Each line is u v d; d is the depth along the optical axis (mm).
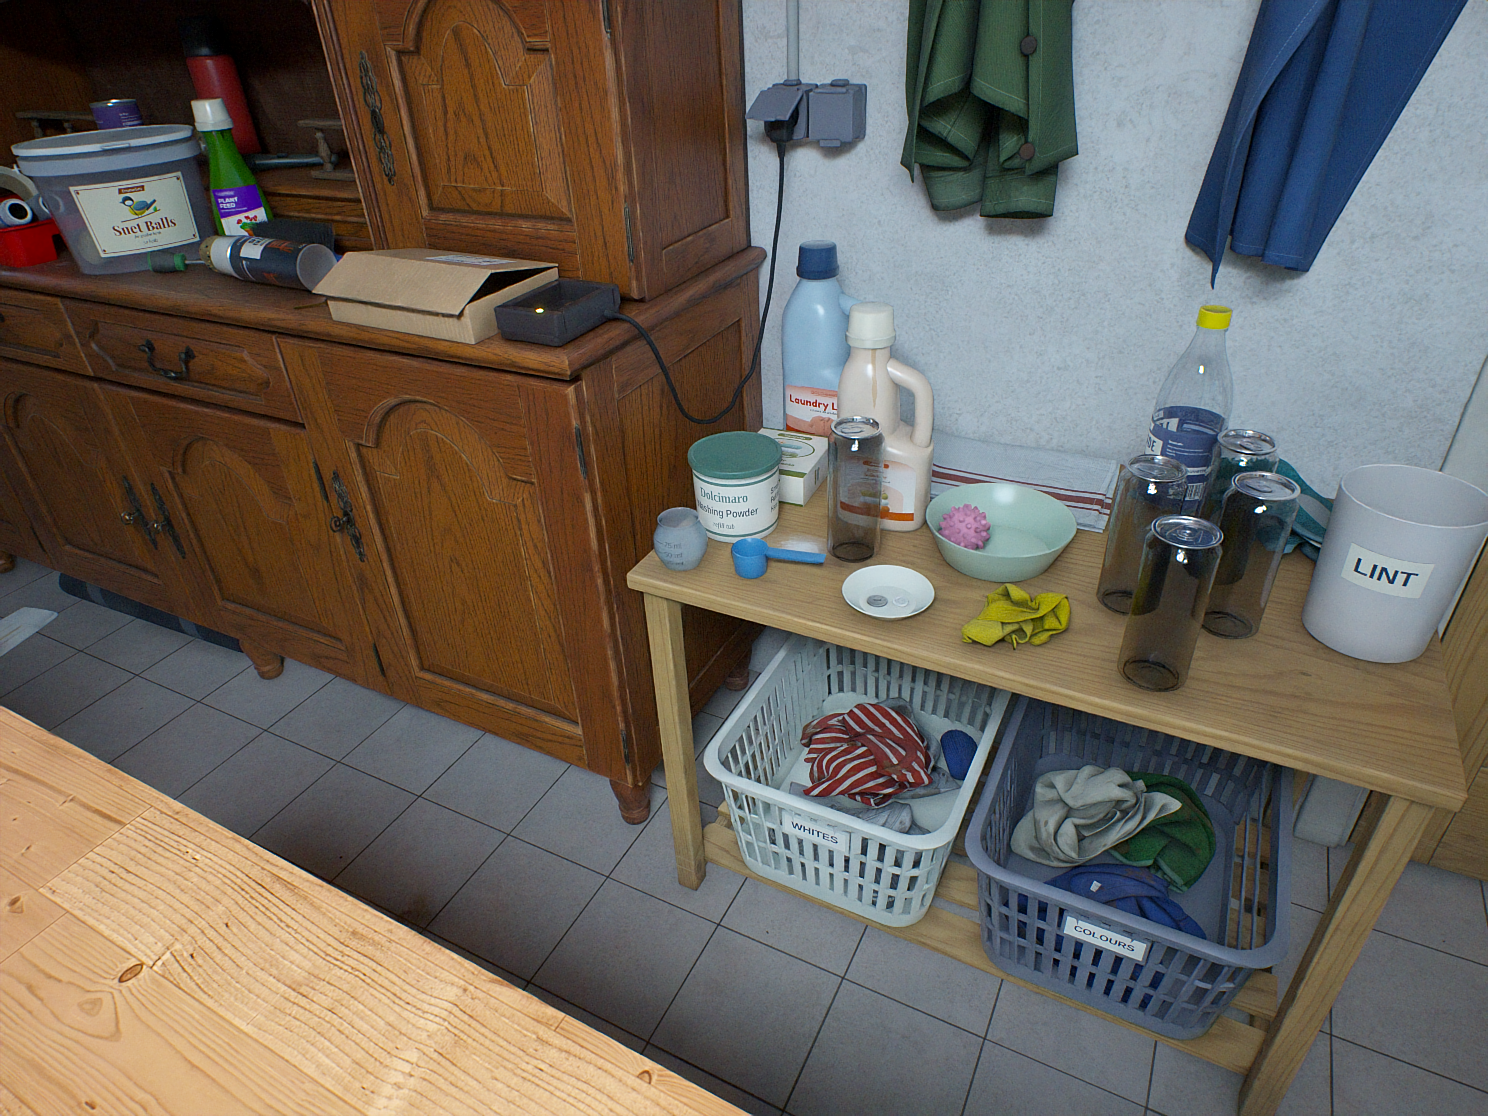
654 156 1155
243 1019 425
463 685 1529
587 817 1594
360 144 1262
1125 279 1207
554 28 1045
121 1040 419
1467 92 965
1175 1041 1179
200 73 1585
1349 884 903
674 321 1248
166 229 1456
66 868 504
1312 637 976
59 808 541
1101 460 1317
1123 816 1287
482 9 1086
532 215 1204
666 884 1470
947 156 1152
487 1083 395
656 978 1334
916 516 1177
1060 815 1320
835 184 1321
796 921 1403
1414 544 858
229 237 1347
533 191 1174
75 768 569
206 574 1738
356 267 1170
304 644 1692
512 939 1399
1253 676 929
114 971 449
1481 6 928
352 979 440
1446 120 983
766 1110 1174
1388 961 1305
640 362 1195
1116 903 1253
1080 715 1514
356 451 1343
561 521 1201
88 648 2075
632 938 1391
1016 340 1313
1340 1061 1193
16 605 2237
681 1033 1264
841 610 1055
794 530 1208
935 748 1570
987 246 1267
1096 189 1170
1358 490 957
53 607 2222
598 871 1498
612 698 1341
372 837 1579
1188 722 879
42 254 1531
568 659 1343
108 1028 424
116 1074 406
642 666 1379
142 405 1536
